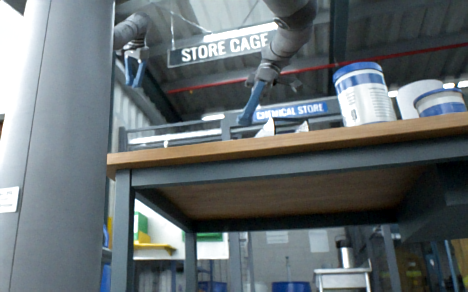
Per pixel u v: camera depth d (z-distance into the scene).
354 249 4.809
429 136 0.777
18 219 0.475
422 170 0.957
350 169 0.838
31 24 0.626
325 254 5.442
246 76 5.830
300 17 0.860
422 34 4.873
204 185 1.161
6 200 0.495
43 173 0.497
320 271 3.707
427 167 0.925
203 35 5.241
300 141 0.859
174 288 3.729
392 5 4.301
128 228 0.988
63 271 0.452
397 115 5.937
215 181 0.962
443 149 0.761
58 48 0.582
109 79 0.621
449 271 4.659
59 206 0.482
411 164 0.793
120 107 4.843
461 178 0.828
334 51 4.633
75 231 0.478
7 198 0.495
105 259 1.626
